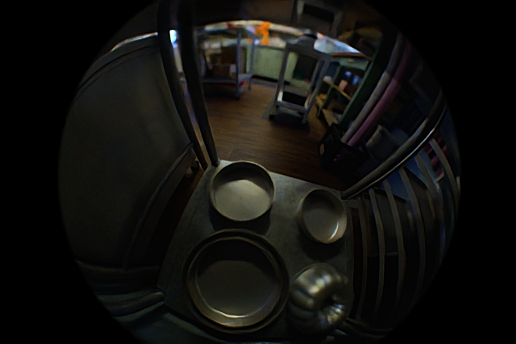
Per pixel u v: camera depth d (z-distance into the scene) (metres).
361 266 0.439
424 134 0.105
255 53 1.804
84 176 0.076
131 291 0.135
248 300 0.225
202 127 0.313
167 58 0.172
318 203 0.431
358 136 0.587
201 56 0.940
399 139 0.527
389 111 0.664
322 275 0.236
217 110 1.166
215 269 0.265
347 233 0.368
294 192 0.450
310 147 0.966
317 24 0.071
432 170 0.223
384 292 0.246
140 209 0.282
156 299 0.146
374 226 0.380
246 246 0.317
